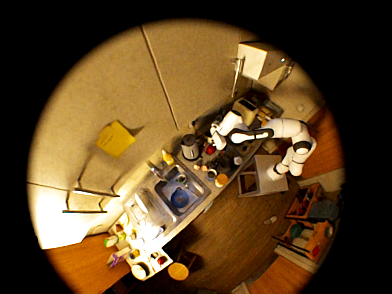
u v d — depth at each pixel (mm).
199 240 1560
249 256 1345
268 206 1500
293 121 324
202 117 905
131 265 890
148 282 1448
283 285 647
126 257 921
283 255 1019
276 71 445
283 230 1332
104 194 254
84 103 109
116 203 875
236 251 1412
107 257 807
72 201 205
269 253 1281
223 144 671
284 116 979
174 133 369
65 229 222
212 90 312
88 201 260
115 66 100
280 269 882
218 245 1491
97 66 81
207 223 1613
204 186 861
